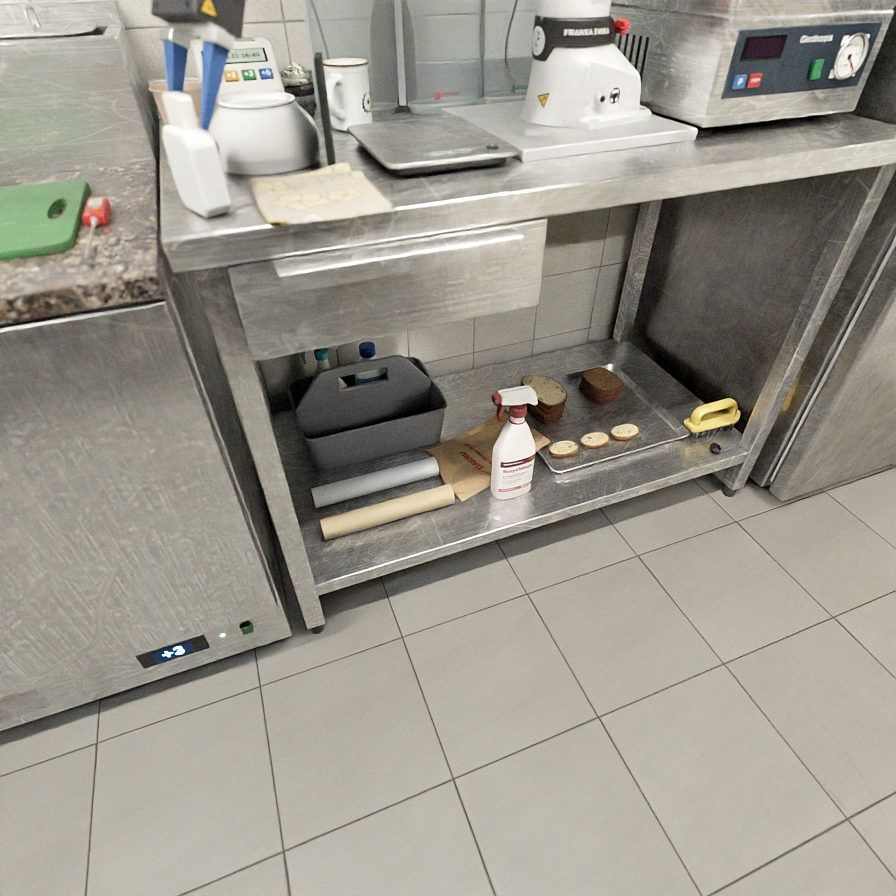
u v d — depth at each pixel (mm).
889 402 1339
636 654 1199
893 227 1059
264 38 969
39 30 843
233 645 1130
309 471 1379
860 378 1224
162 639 967
